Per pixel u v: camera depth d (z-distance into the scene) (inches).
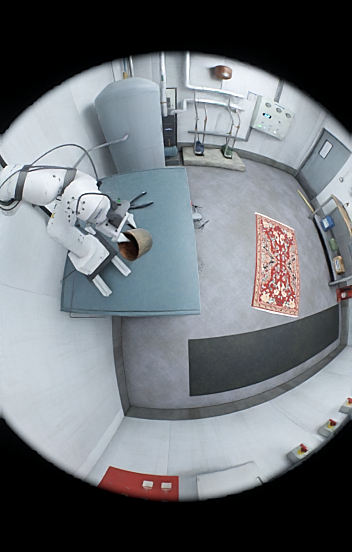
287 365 50.17
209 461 12.84
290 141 52.39
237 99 31.84
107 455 11.82
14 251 11.23
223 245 66.59
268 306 58.62
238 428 26.84
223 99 35.24
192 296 21.57
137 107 15.91
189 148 83.35
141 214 25.39
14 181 3.35
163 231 24.35
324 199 61.03
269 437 15.49
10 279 10.54
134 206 25.15
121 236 13.09
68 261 23.24
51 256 21.01
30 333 13.41
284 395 36.58
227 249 66.07
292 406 25.89
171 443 23.52
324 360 44.73
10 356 7.17
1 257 8.43
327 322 54.10
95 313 20.88
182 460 14.59
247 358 52.97
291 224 71.45
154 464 12.23
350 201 31.25
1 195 3.10
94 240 19.31
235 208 72.72
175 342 55.95
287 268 63.30
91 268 20.43
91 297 21.52
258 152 79.47
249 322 57.43
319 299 58.56
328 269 63.56
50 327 19.04
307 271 63.21
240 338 55.64
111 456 11.96
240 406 41.31
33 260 15.99
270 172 86.57
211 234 68.07
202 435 27.07
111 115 16.28
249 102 31.07
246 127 57.02
